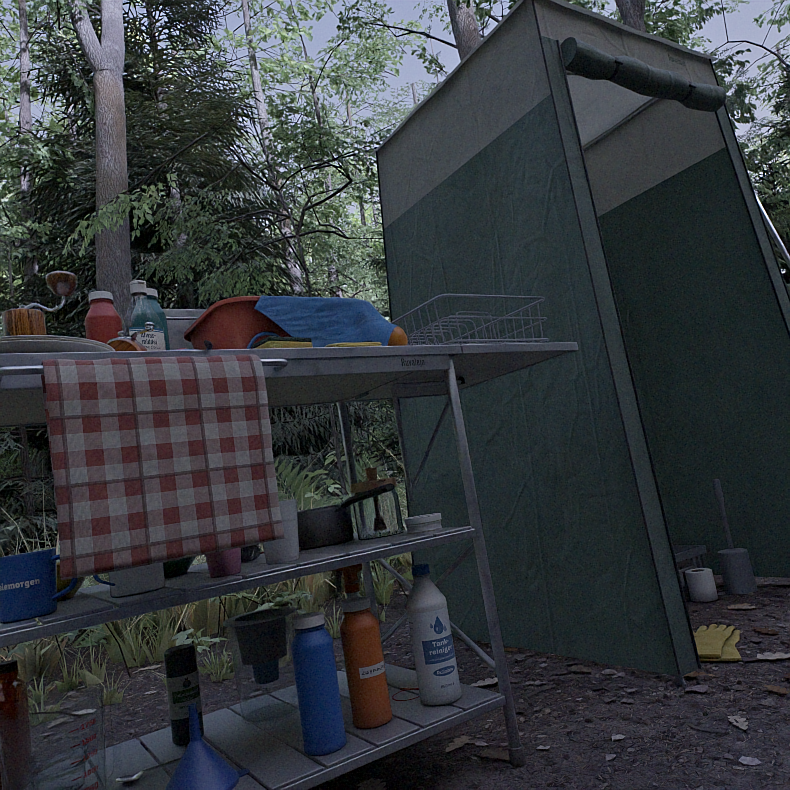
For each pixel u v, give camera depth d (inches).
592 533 67.70
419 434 93.23
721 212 92.45
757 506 92.63
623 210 105.05
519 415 77.21
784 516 89.57
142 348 47.26
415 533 51.65
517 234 75.78
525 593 75.60
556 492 71.96
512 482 78.58
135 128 302.24
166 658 49.69
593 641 67.10
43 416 51.06
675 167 97.34
